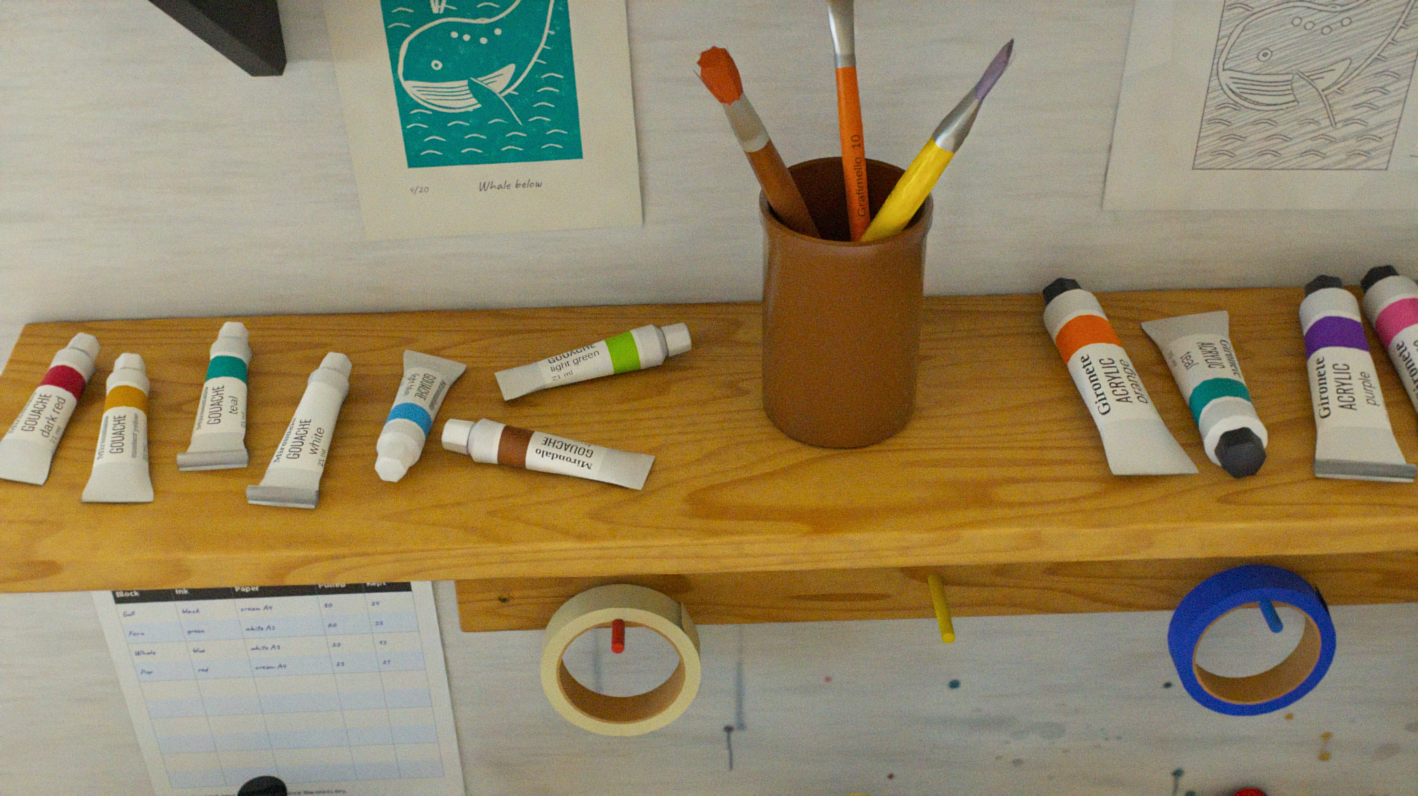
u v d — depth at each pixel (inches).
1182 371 35.97
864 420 34.54
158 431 35.89
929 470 34.49
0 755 47.37
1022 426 35.52
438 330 38.52
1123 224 38.42
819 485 34.19
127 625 44.62
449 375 36.69
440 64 35.72
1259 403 35.98
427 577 33.39
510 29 35.31
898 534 33.09
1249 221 38.45
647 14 35.27
